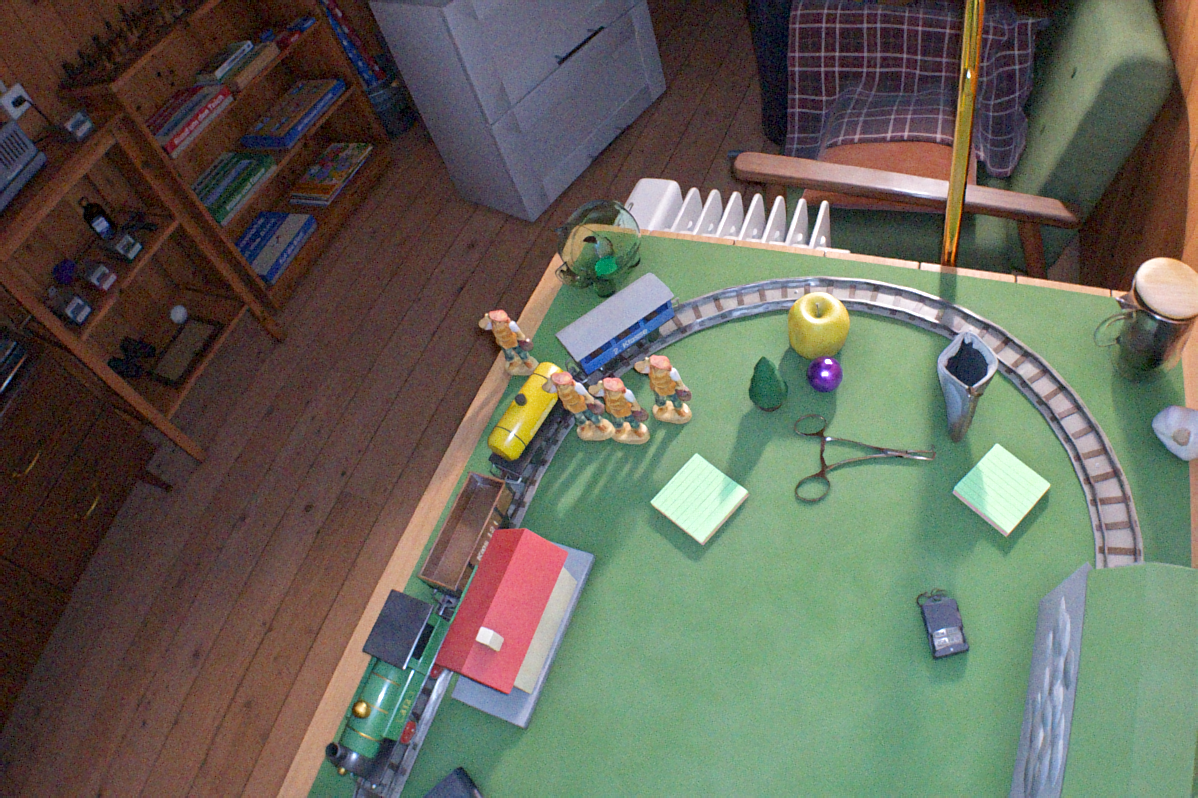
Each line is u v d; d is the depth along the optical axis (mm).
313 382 1994
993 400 820
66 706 1399
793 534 761
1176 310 682
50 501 1396
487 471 869
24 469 1327
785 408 862
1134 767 431
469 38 1791
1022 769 549
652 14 3043
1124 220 1365
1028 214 1191
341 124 2548
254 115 2299
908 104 1552
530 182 2189
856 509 767
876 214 1484
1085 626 534
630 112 2490
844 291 955
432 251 2268
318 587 1570
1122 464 738
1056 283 913
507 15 1878
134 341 1891
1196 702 449
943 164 1408
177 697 1408
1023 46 1528
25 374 1324
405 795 628
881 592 704
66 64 1552
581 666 701
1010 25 1545
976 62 734
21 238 1277
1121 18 1045
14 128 1272
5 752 1312
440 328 2045
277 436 1885
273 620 1524
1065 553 690
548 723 666
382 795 626
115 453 1583
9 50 1420
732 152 2294
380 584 791
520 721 659
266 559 1635
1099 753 456
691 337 952
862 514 762
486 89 1907
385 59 2728
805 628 694
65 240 1702
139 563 1669
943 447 795
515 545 676
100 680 1446
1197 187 923
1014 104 1531
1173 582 512
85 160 1408
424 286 2169
